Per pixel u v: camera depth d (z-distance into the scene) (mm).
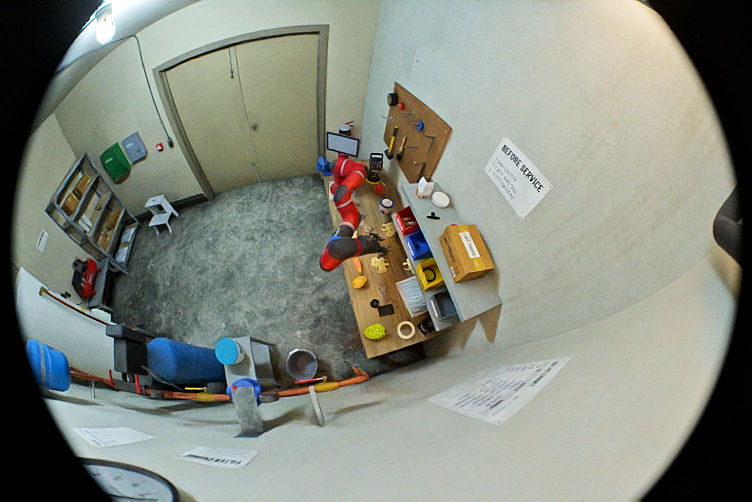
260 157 2463
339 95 1988
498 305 876
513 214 725
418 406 539
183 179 2017
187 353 849
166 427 295
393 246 1541
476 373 660
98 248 1010
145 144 1272
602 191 345
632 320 213
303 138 2470
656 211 178
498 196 784
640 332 155
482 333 1005
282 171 2818
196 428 388
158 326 1470
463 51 654
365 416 572
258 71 1466
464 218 1040
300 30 1164
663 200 149
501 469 128
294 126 2266
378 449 308
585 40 164
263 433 456
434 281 1155
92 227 904
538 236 623
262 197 2702
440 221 1042
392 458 258
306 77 1750
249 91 1625
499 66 530
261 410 826
